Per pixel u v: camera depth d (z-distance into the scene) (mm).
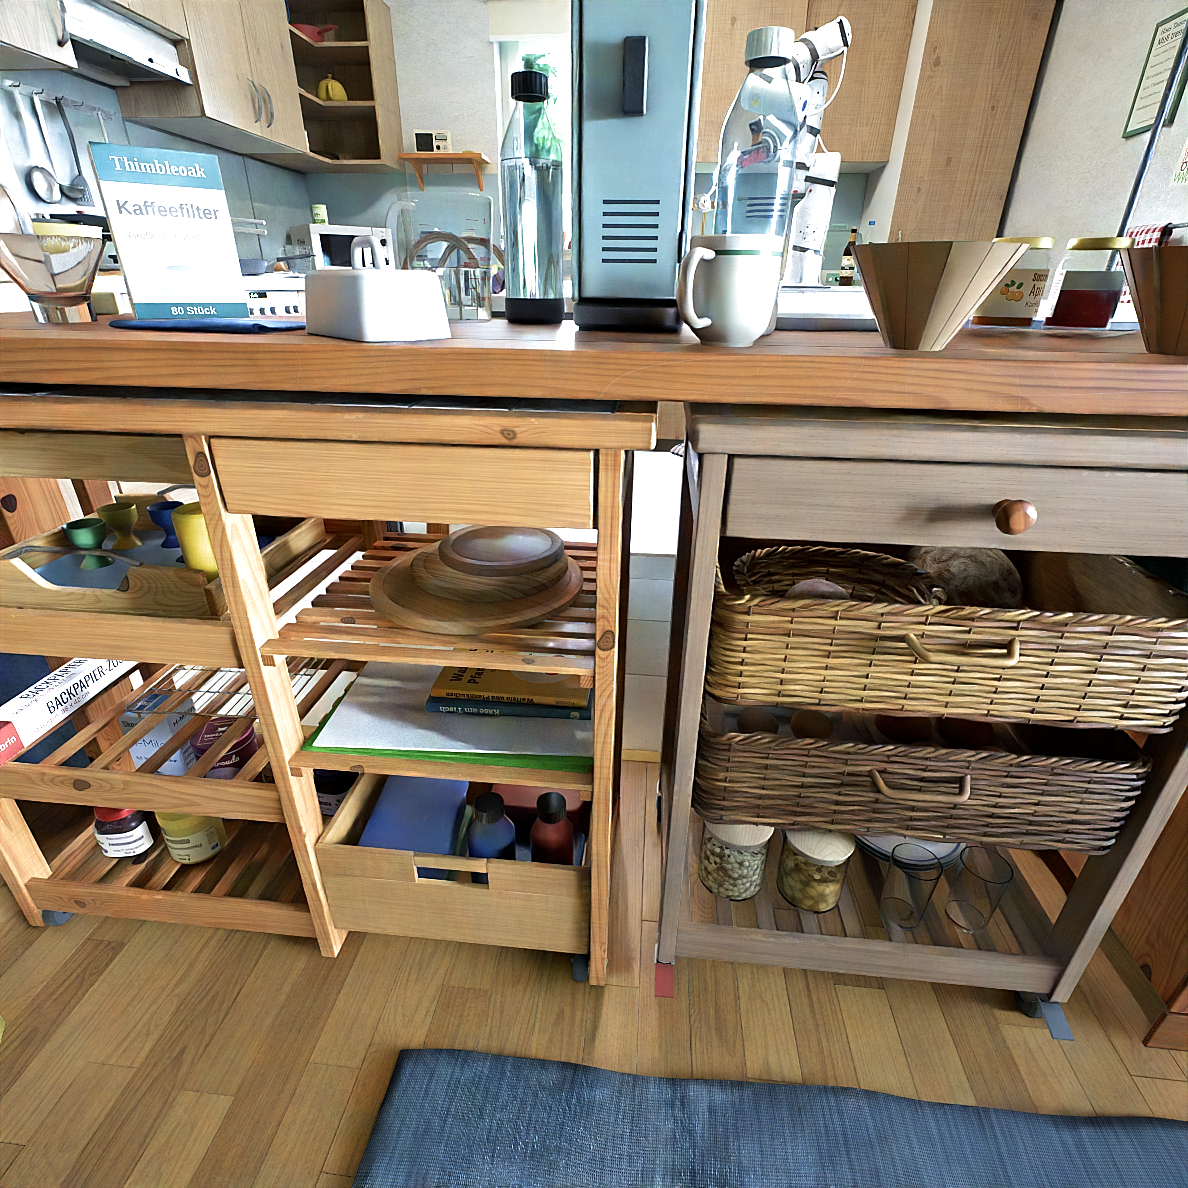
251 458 607
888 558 842
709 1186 707
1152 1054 843
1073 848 722
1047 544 568
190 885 971
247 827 1172
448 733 816
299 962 942
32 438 695
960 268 507
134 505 933
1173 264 515
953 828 736
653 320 723
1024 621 611
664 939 850
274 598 2013
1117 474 536
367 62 3451
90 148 748
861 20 2964
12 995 894
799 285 2401
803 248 2363
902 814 721
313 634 738
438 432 566
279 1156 734
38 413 595
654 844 1149
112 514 907
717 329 563
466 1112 766
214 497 629
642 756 1360
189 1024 862
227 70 2571
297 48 3256
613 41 619
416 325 588
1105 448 517
